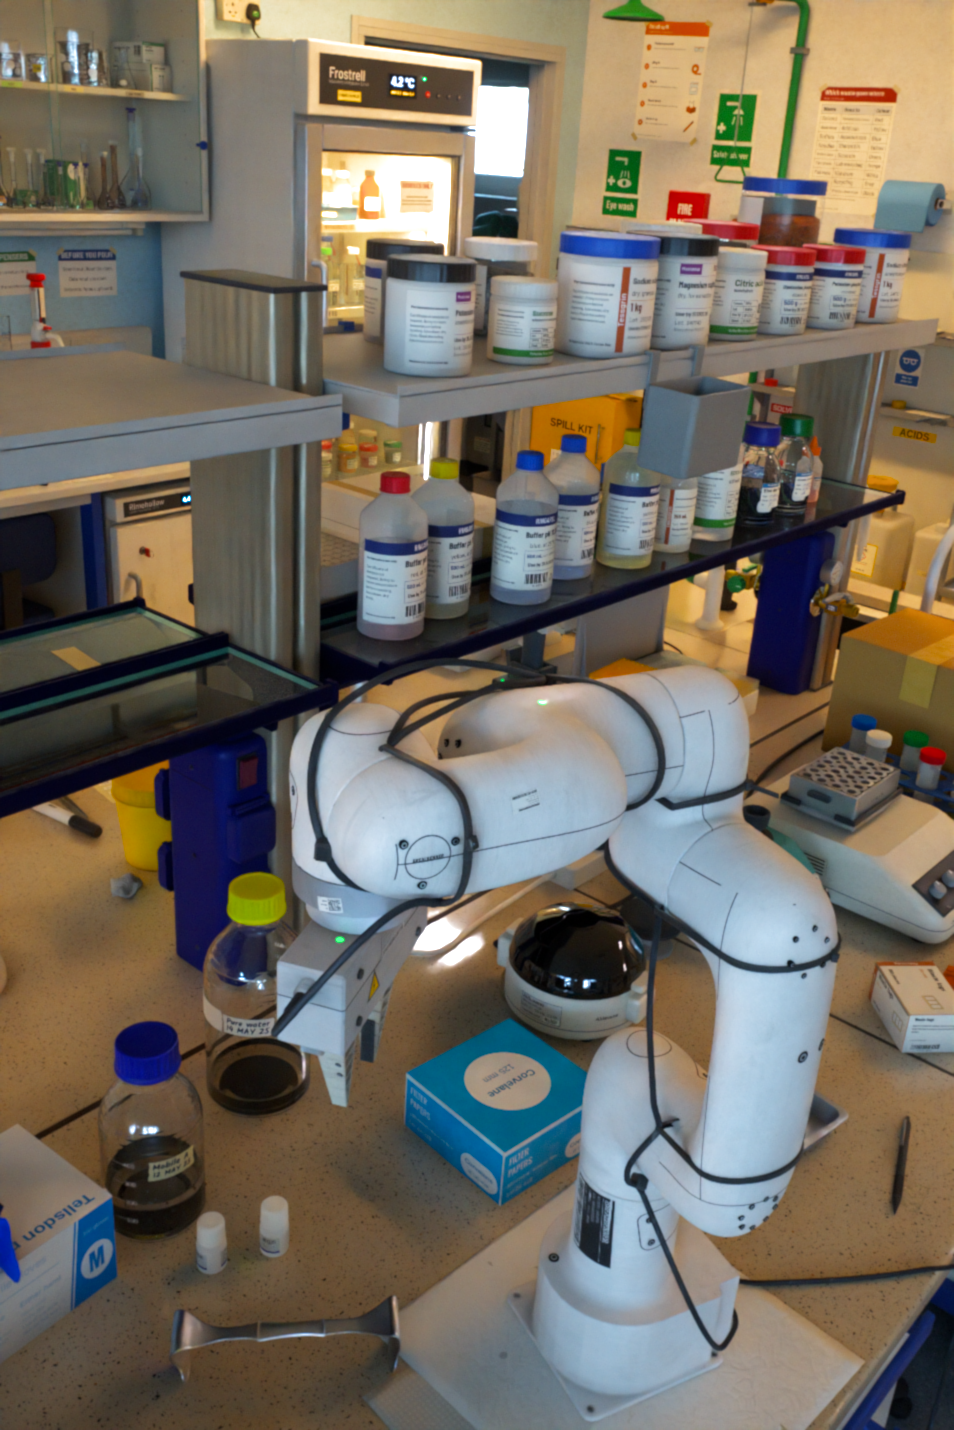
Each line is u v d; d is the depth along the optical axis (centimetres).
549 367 133.0
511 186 760.3
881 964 145.4
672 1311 96.9
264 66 356.0
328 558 145.6
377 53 361.3
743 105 493.4
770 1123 79.7
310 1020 71.0
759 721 219.0
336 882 70.8
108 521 352.4
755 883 76.1
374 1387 98.3
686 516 171.8
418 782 65.8
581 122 542.2
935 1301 209.9
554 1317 98.7
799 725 218.4
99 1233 102.9
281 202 365.7
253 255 379.2
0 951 146.3
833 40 464.9
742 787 82.2
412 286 124.4
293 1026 71.5
